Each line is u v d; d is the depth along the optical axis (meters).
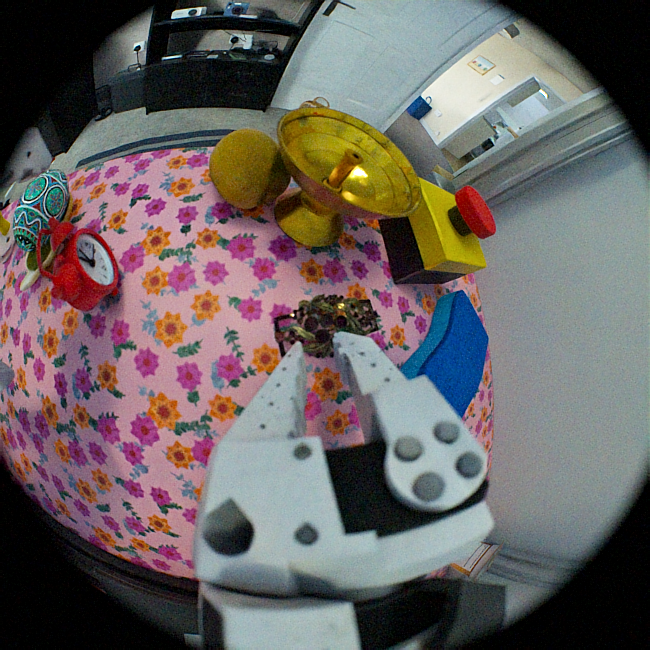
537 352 0.168
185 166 0.110
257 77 0.733
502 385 0.209
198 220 0.112
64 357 0.058
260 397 0.072
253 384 0.111
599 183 0.061
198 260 0.109
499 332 0.215
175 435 0.086
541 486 0.125
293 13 0.361
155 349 0.090
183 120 0.786
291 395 0.072
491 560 0.100
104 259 0.074
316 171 0.114
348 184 0.123
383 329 0.155
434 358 0.137
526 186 0.143
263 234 0.129
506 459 0.187
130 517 0.052
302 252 0.139
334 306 0.141
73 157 0.389
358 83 0.965
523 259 0.176
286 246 0.135
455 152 2.439
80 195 0.067
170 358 0.094
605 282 0.086
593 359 0.102
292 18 0.407
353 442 0.129
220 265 0.114
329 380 0.130
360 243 0.162
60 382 0.053
